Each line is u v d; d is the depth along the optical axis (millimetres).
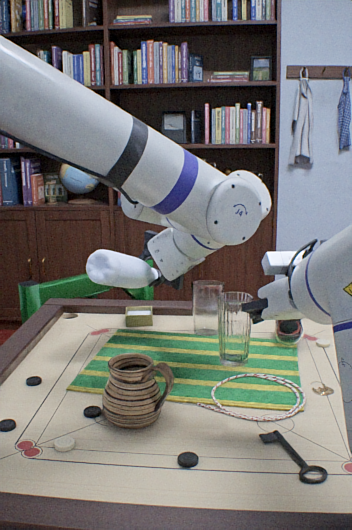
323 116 2828
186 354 1097
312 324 1262
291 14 2707
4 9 2622
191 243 1007
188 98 2875
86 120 625
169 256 1097
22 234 2904
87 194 3086
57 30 2588
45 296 1649
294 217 2993
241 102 2847
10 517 596
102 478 704
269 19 2493
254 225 768
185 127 2784
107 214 2810
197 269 2830
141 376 814
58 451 768
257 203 761
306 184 2936
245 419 848
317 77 2762
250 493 667
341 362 530
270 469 716
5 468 725
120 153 656
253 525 579
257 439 790
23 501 624
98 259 1034
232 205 741
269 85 2541
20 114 596
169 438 799
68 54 2682
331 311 552
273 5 2473
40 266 2934
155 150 680
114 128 646
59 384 981
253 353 1094
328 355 1084
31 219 2868
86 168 655
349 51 2721
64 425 839
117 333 1219
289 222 3004
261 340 1162
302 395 908
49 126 612
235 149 2918
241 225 757
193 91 2862
